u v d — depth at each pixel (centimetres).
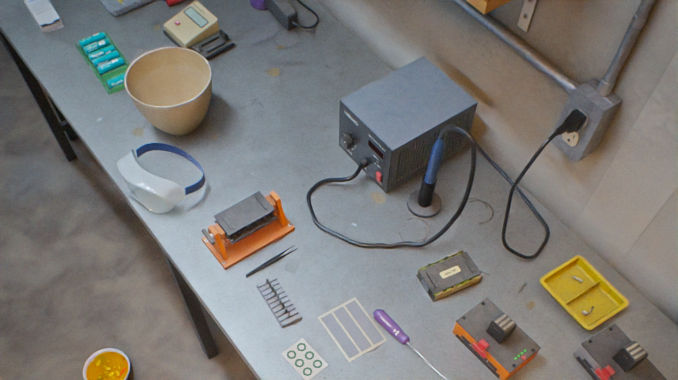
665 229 103.7
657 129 94.7
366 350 109.2
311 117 133.9
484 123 126.9
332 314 112.5
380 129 115.2
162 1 151.5
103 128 133.4
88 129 133.4
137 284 223.0
